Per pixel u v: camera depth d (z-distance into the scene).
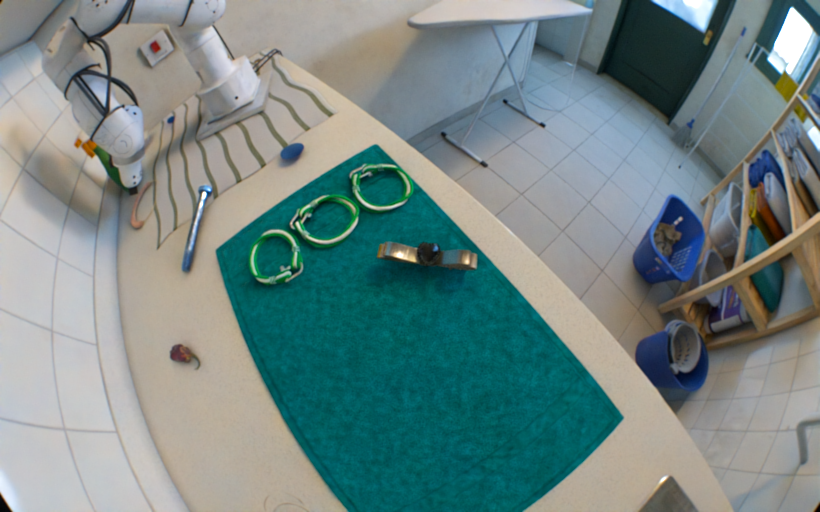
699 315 0.879
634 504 0.147
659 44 1.287
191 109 0.552
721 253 0.979
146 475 0.151
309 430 0.228
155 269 0.332
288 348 0.267
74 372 0.145
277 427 0.233
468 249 0.301
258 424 0.234
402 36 0.966
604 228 1.288
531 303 0.274
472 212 0.326
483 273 0.288
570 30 1.839
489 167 1.507
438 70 1.254
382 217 0.327
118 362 0.239
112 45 0.279
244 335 0.276
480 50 1.294
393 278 0.294
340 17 0.744
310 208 0.332
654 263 1.003
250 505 0.185
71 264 0.222
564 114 1.699
